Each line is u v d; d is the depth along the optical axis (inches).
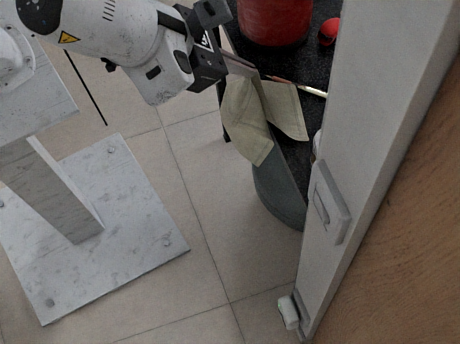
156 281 73.89
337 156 26.68
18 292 74.28
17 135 42.25
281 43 41.87
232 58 35.81
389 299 29.67
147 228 75.79
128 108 82.46
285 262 73.91
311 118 41.37
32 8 26.25
